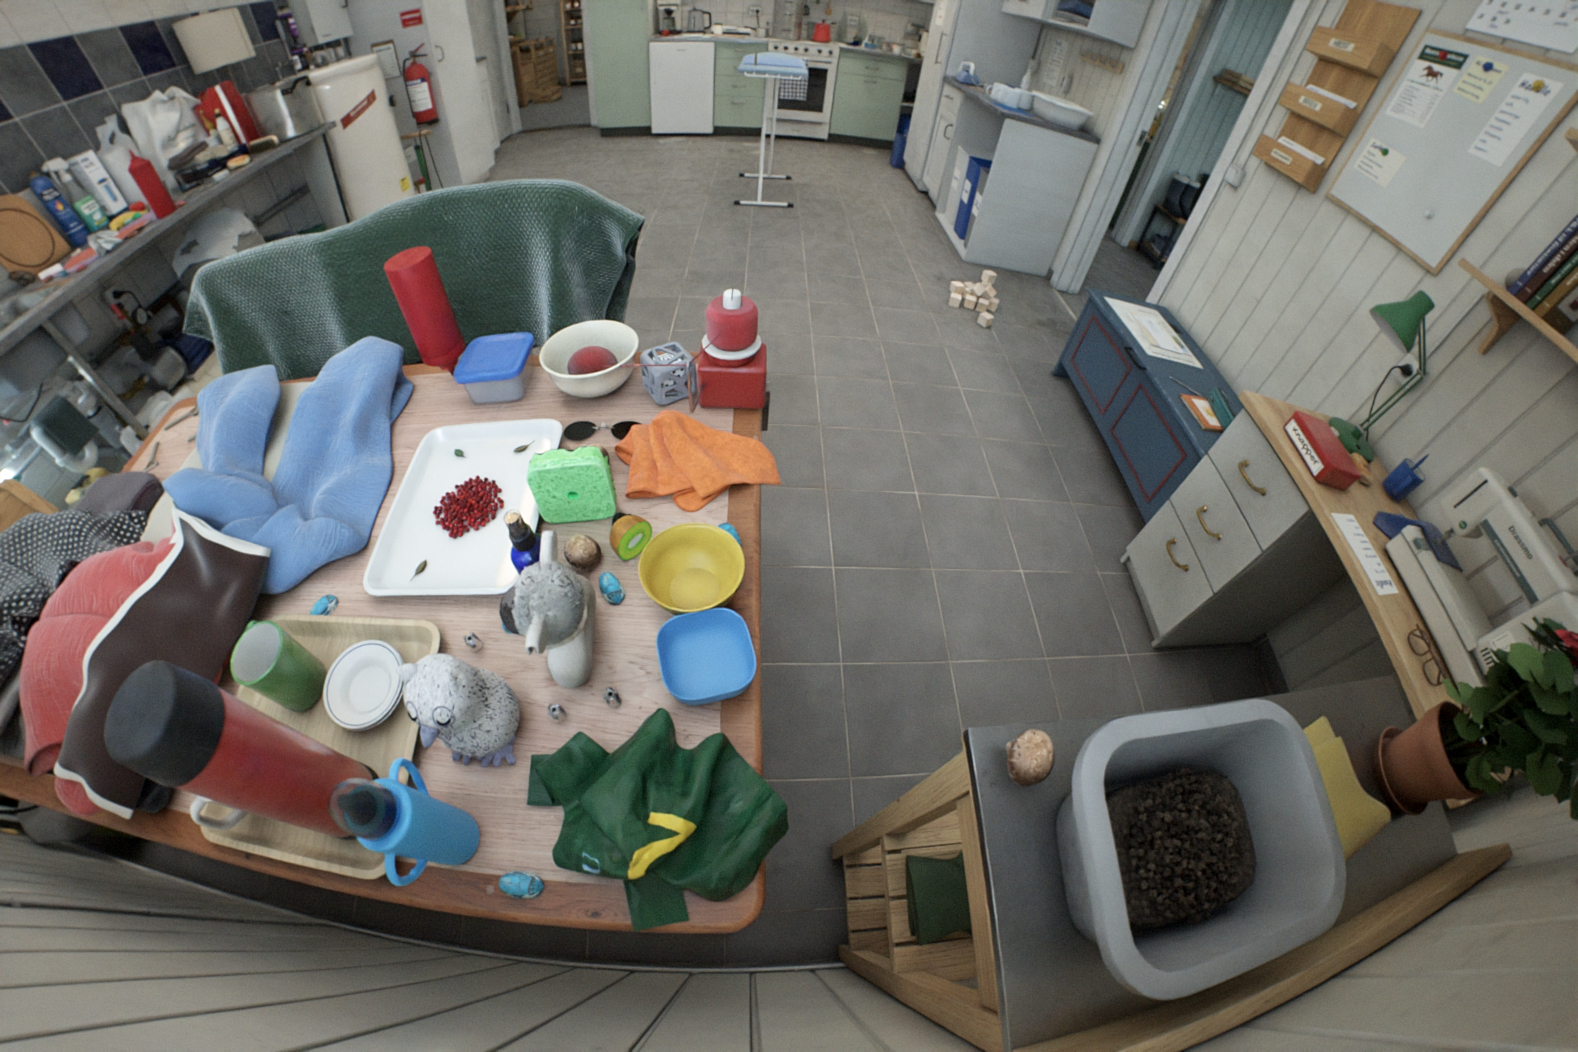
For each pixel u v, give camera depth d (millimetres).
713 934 1024
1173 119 2699
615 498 681
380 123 1785
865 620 1483
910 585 1561
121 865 695
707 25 3457
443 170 2715
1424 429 935
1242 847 356
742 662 594
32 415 767
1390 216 893
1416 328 729
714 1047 422
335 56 1786
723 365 761
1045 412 2108
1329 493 930
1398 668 710
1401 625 746
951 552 1644
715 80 3546
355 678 513
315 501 605
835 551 1597
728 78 3541
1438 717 398
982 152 2861
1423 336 774
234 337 785
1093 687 1442
